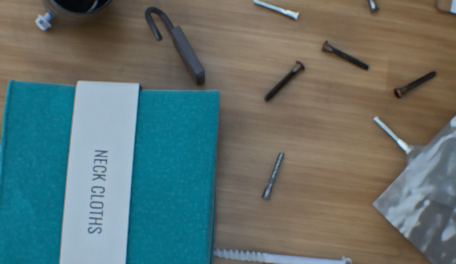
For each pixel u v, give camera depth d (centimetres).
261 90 65.0
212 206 58.7
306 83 65.2
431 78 65.6
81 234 55.1
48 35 66.1
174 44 65.5
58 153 57.0
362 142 63.9
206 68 65.4
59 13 59.2
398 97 64.5
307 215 62.1
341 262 59.8
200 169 57.2
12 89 58.4
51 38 66.0
